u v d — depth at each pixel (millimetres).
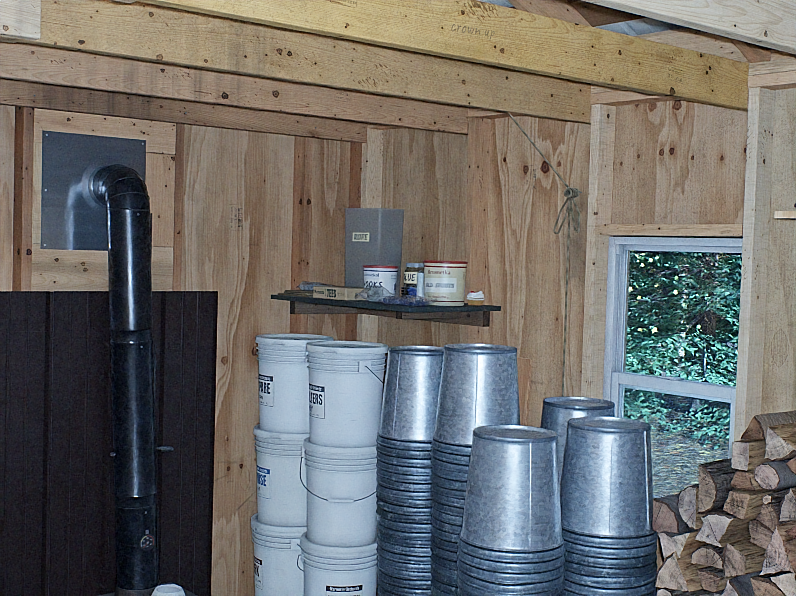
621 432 3064
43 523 3989
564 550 3039
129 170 3996
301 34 3070
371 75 3233
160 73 3484
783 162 3383
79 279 4066
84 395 4070
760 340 3422
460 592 3049
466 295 4350
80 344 4050
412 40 2517
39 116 3938
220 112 4359
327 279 4890
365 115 4011
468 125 4338
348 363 4011
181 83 3533
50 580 4024
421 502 3679
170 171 4278
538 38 2779
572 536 3096
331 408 4032
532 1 3590
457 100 3454
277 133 4545
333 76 3147
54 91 3926
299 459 4308
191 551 4391
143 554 4017
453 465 3437
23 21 2536
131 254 3929
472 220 4326
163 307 4246
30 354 3932
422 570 3691
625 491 3061
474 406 3422
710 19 2196
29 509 3960
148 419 4004
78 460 4068
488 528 2958
